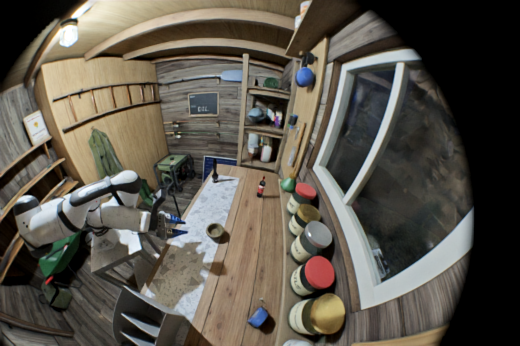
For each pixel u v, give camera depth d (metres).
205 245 0.616
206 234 0.659
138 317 0.309
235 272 0.527
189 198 2.239
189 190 2.396
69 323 0.680
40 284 0.669
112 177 0.340
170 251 0.588
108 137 1.123
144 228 0.376
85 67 0.432
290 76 0.751
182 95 1.664
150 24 0.268
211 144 2.251
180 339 0.337
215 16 0.252
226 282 0.498
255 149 1.263
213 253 0.587
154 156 2.199
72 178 1.103
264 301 0.438
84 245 1.234
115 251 0.649
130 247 0.677
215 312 0.415
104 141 1.074
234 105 1.653
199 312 0.414
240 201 0.832
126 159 1.607
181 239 0.636
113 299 1.061
